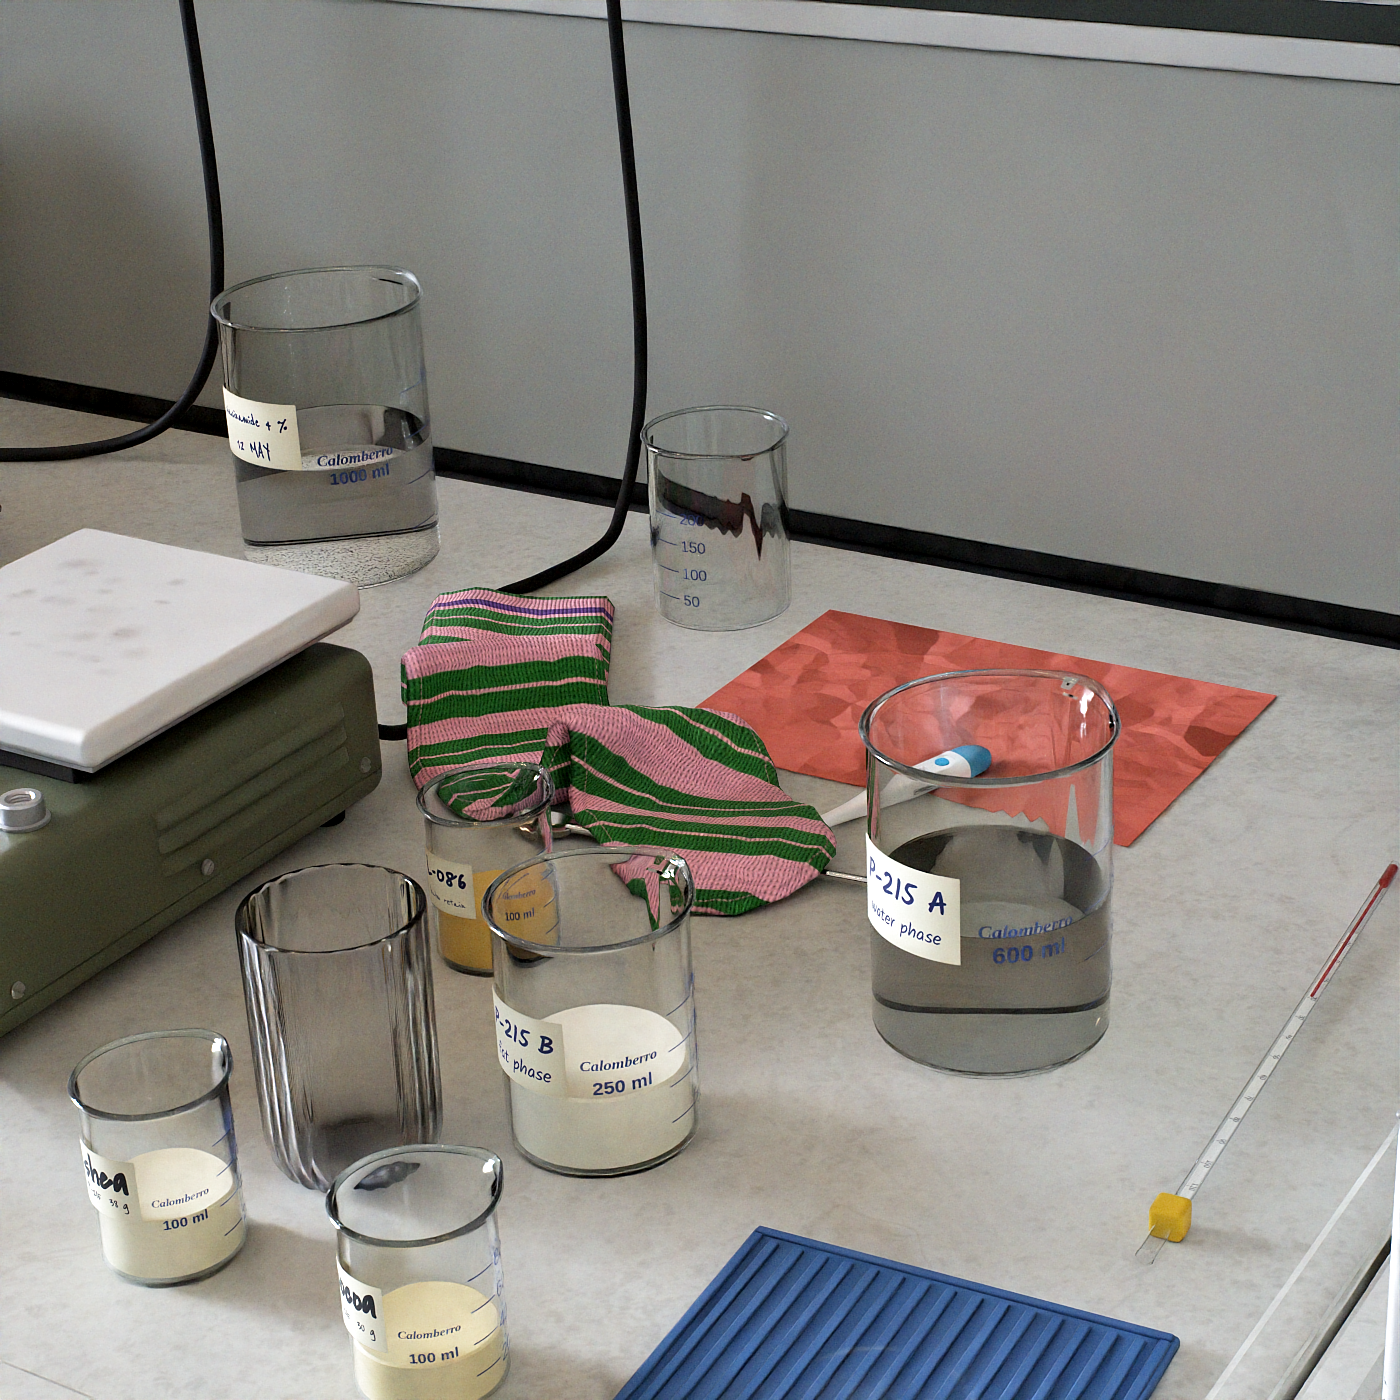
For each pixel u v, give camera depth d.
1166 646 1.418
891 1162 1.028
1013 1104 1.058
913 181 1.452
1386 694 1.357
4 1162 1.054
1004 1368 0.913
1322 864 1.211
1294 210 1.352
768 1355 0.925
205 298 1.735
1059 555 1.491
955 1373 0.910
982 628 1.448
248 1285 0.979
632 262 1.522
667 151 1.522
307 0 1.609
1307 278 1.361
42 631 1.221
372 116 1.616
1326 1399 0.895
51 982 1.126
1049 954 1.051
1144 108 1.372
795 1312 0.944
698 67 1.493
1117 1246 0.977
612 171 1.545
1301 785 1.277
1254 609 1.446
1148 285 1.406
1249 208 1.363
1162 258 1.397
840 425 1.530
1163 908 1.184
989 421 1.482
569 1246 0.991
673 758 1.278
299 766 1.229
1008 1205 1.001
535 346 1.617
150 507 1.657
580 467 1.633
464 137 1.588
